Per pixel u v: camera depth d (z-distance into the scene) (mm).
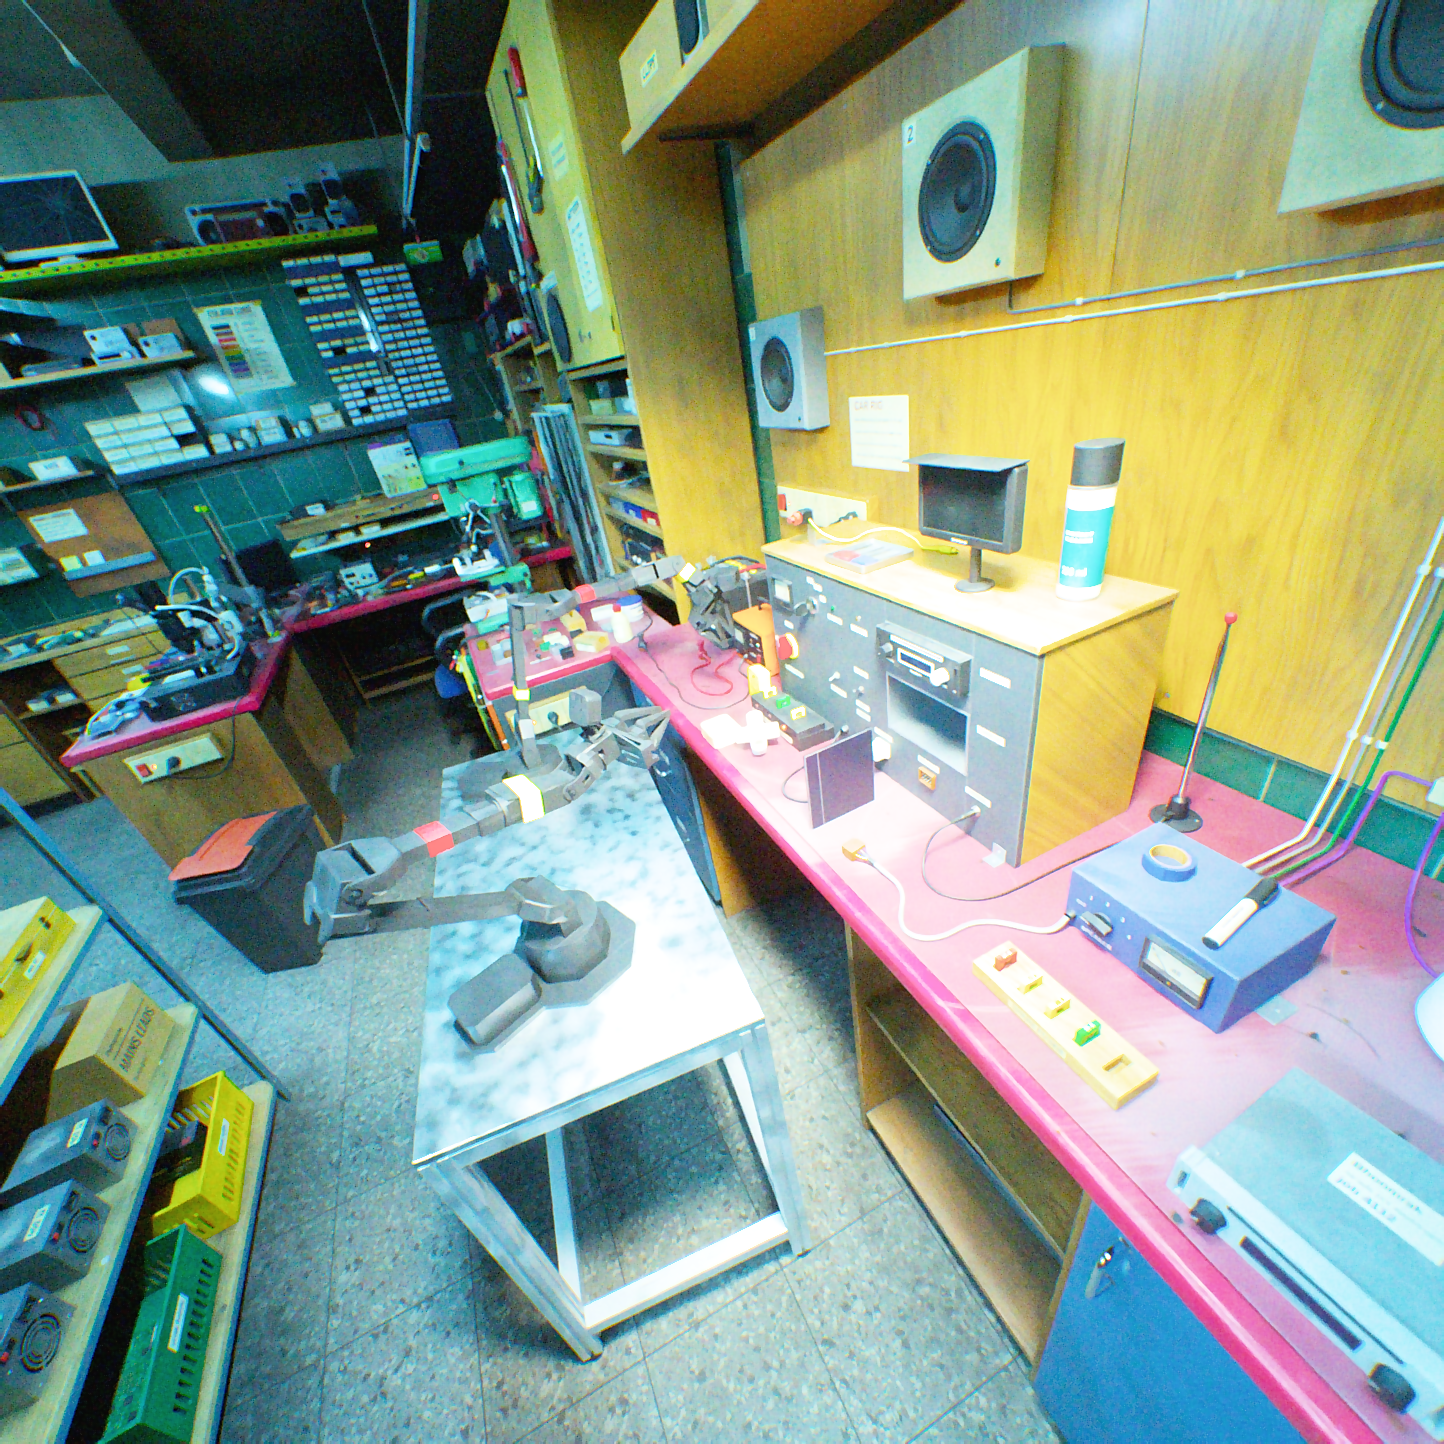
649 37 1277
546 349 2525
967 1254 1180
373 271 3393
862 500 1534
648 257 1675
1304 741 875
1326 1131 565
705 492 2007
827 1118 1502
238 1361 1302
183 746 2262
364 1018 1994
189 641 2383
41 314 3093
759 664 1633
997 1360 1112
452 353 3813
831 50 1184
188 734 2284
